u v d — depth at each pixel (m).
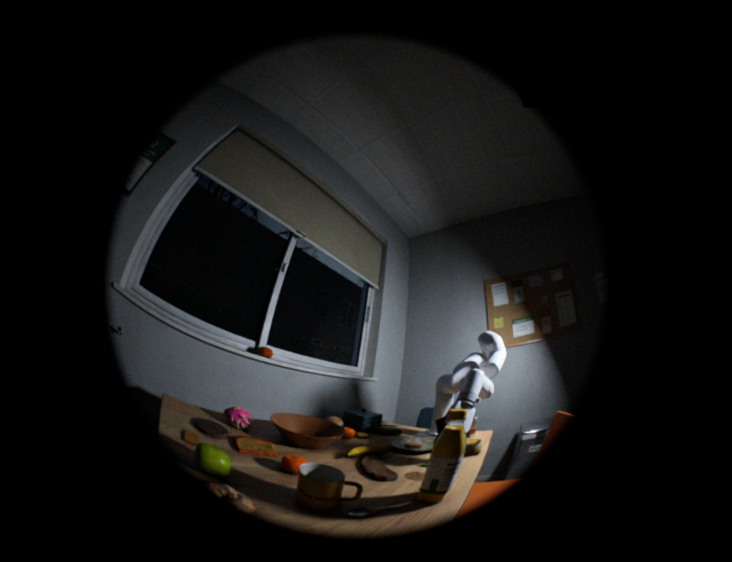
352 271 1.596
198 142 0.655
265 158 1.110
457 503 0.144
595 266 0.704
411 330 1.970
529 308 1.223
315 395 1.076
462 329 1.619
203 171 0.746
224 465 0.165
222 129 0.778
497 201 1.616
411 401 1.619
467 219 1.983
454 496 0.177
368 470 0.353
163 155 0.466
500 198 1.566
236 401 0.716
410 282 2.226
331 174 1.558
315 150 1.451
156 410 0.345
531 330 1.139
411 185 1.763
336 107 1.106
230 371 0.744
